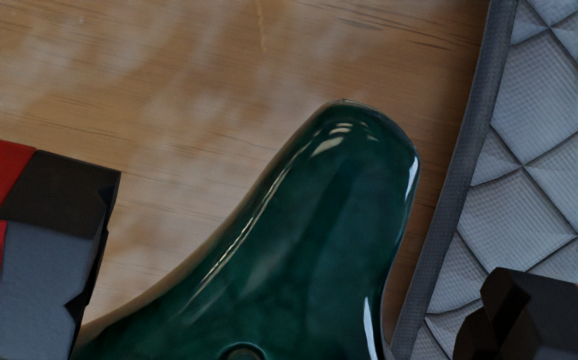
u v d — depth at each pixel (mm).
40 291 76
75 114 204
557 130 175
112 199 84
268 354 78
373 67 197
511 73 177
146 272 223
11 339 78
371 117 80
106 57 198
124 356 80
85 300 83
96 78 200
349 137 79
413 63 197
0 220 71
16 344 79
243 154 208
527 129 177
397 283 223
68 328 78
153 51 197
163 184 212
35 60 198
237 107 202
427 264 201
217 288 79
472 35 193
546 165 178
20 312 77
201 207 214
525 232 185
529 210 183
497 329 92
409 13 191
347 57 196
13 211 73
